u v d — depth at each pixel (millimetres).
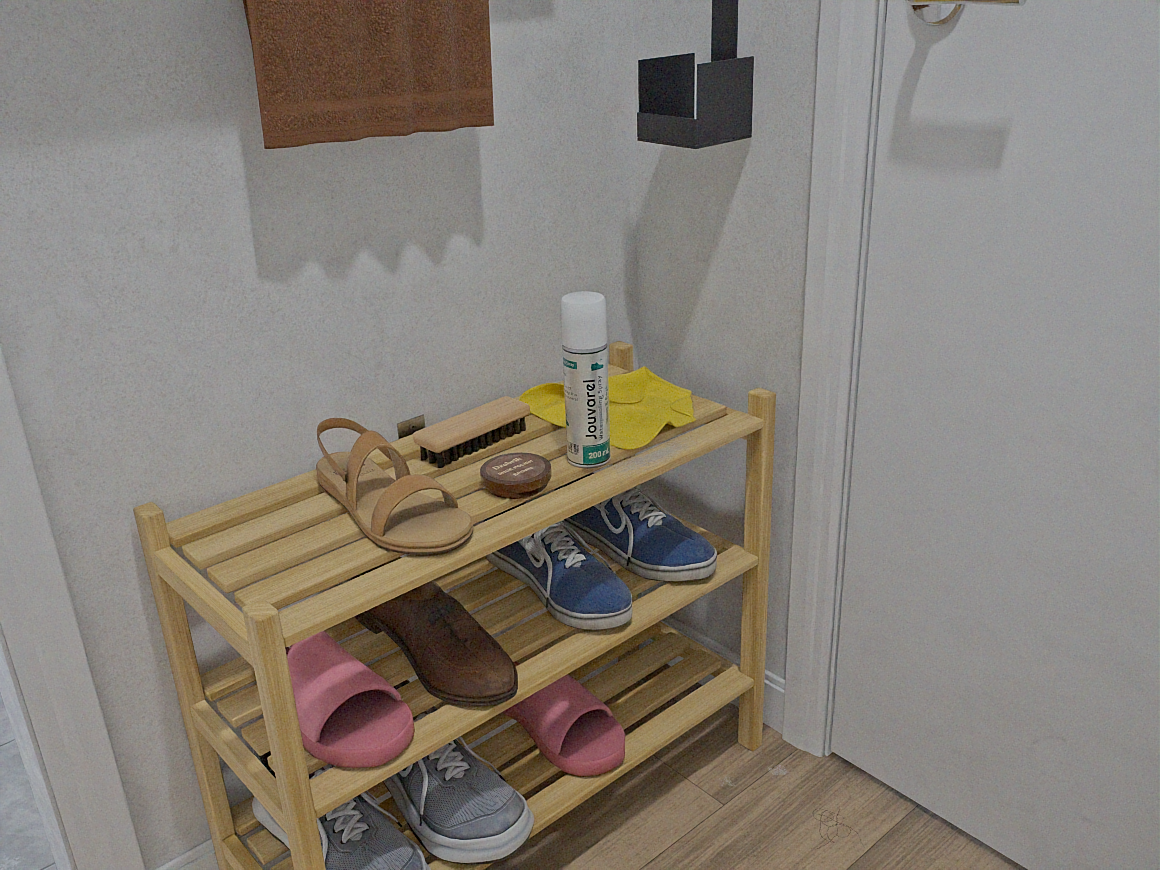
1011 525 1193
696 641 1671
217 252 1108
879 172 1184
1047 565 1174
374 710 1121
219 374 1149
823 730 1515
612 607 1248
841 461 1339
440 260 1297
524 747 1394
